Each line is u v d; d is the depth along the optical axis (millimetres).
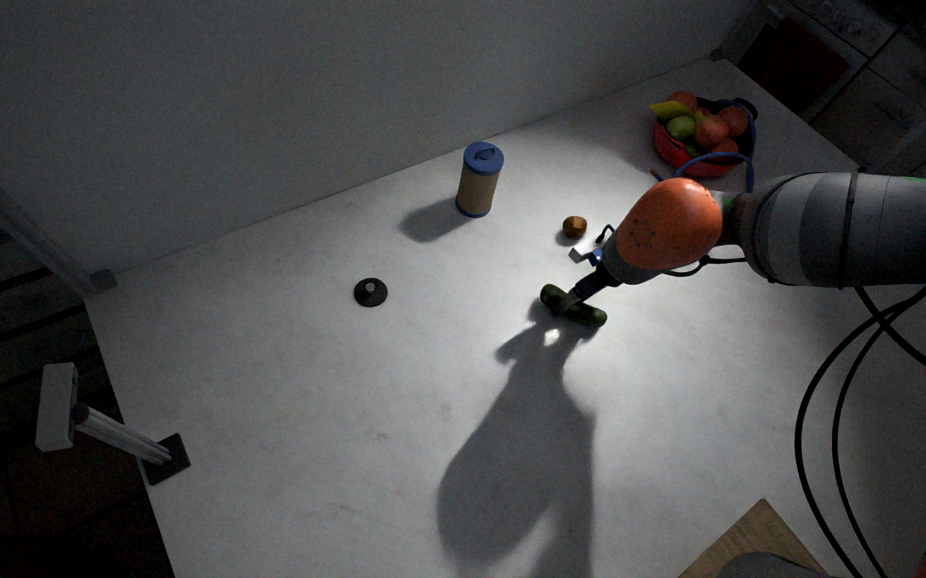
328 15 765
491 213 1134
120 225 856
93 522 1470
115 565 1424
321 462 813
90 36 615
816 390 1009
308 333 925
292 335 919
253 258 991
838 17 2043
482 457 852
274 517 764
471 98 1105
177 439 791
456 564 764
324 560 744
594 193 1210
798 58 2180
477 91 1098
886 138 2092
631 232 742
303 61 803
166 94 723
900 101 2002
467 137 1211
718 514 856
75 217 797
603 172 1252
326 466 811
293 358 897
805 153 1402
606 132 1333
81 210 793
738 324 1067
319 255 1015
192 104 757
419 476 822
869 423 986
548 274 1068
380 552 759
